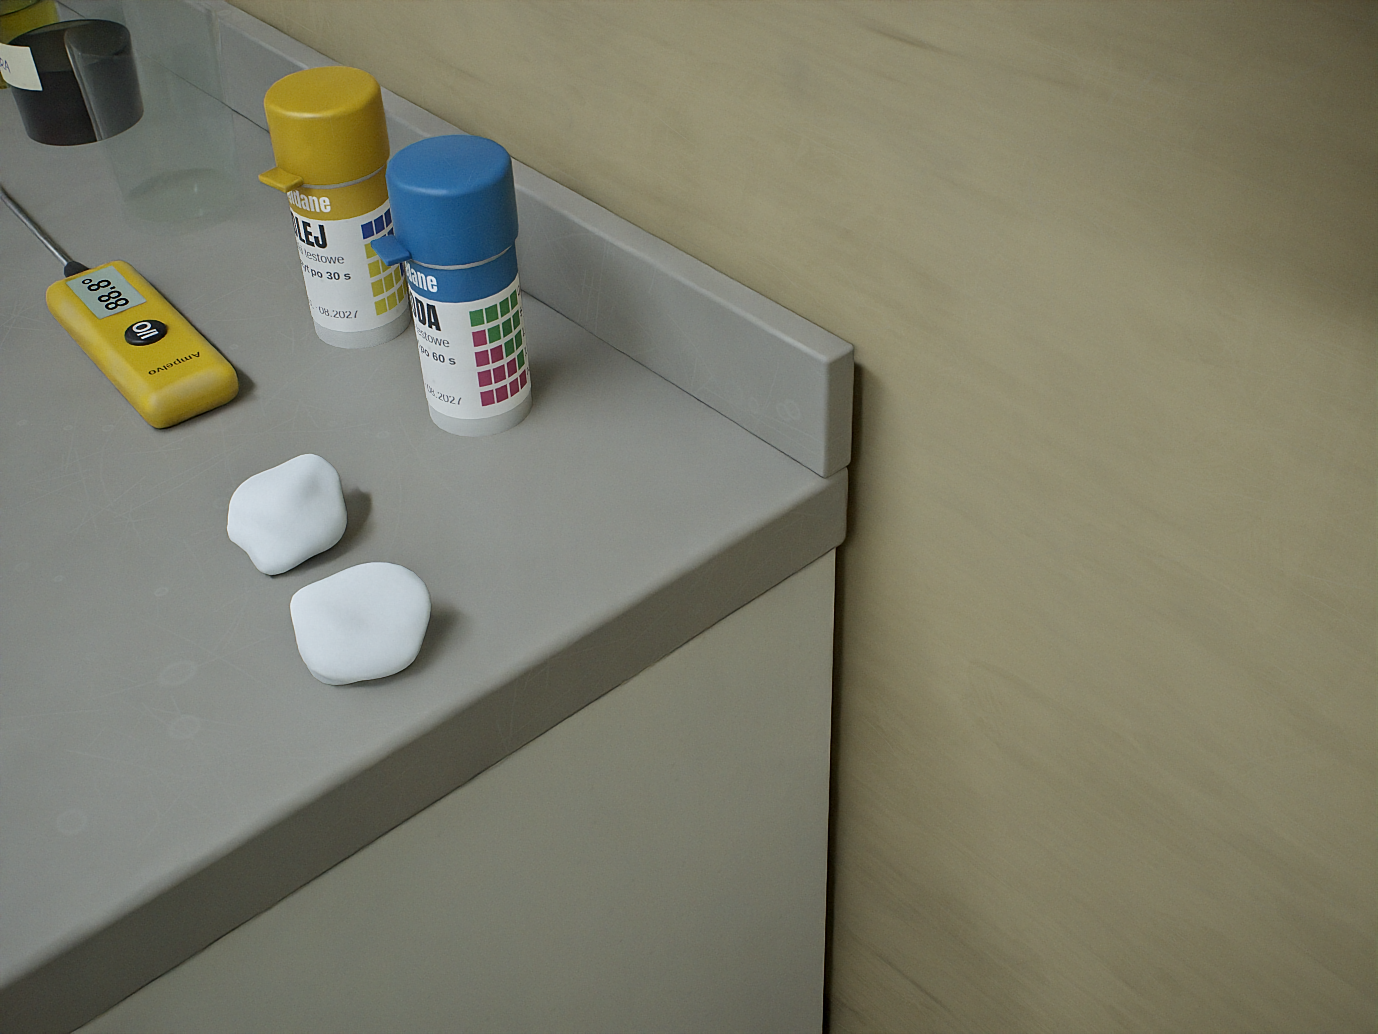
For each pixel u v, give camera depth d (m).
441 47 0.701
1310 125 0.407
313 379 0.643
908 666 0.643
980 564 0.582
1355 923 0.518
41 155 0.799
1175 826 0.564
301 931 0.514
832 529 0.602
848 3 0.509
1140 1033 0.634
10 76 0.778
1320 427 0.445
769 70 0.550
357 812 0.499
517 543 0.564
